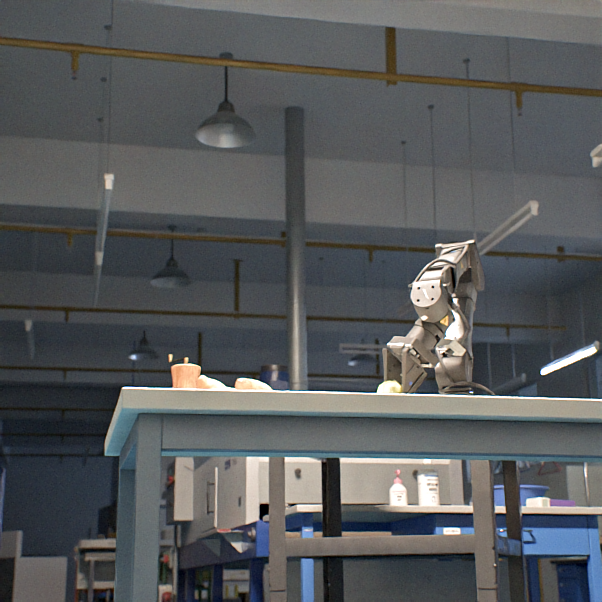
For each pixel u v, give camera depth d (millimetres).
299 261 8255
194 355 17110
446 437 1990
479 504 3181
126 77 8057
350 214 9549
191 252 12274
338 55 7756
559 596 12329
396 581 4792
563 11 6083
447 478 5673
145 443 1874
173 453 2462
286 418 1936
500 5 6008
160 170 9279
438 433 1989
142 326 13176
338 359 17591
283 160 9539
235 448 1904
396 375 2268
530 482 14993
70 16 7209
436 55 7781
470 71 8032
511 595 3646
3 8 7115
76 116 8713
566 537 4246
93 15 7197
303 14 6028
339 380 12215
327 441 1941
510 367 15804
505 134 9162
